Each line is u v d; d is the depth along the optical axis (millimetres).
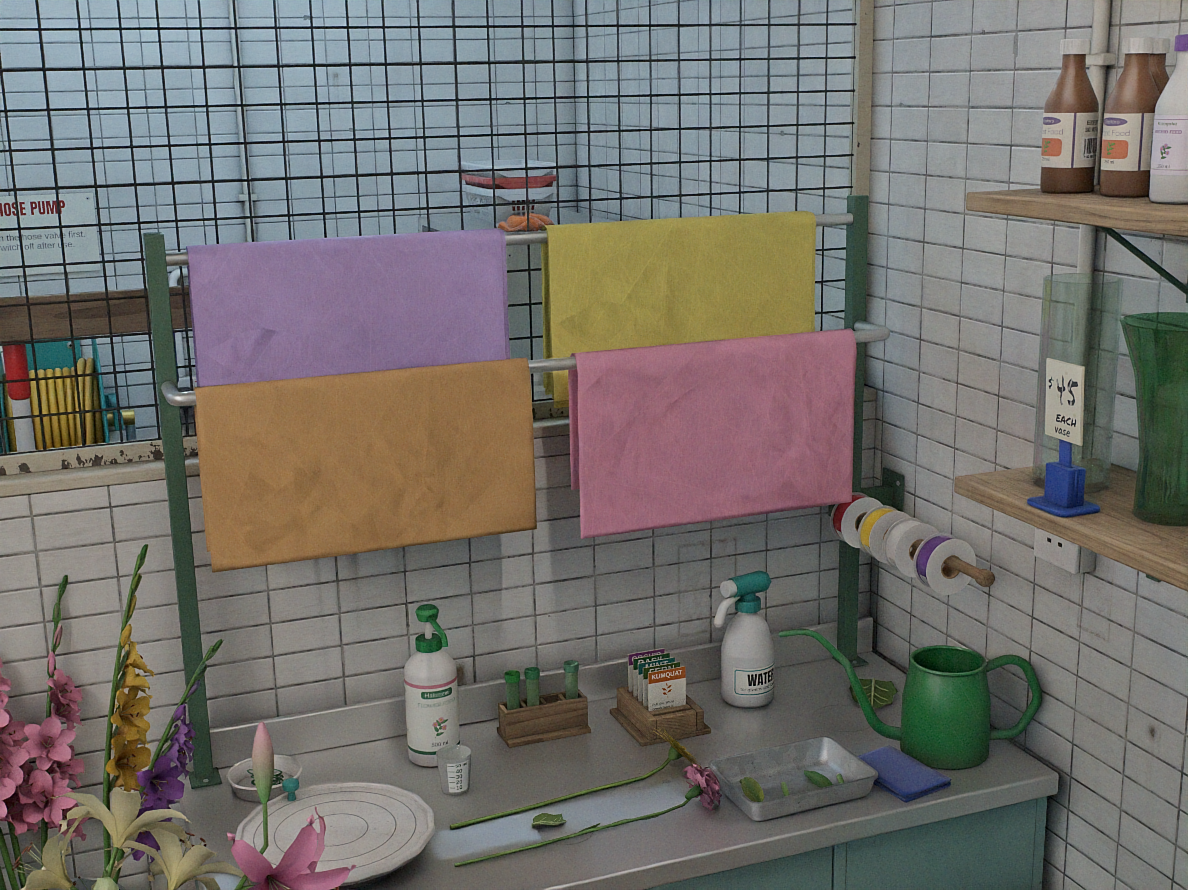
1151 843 1852
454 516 1949
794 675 2324
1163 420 1751
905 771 1966
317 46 3249
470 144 3426
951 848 1968
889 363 2310
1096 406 1861
